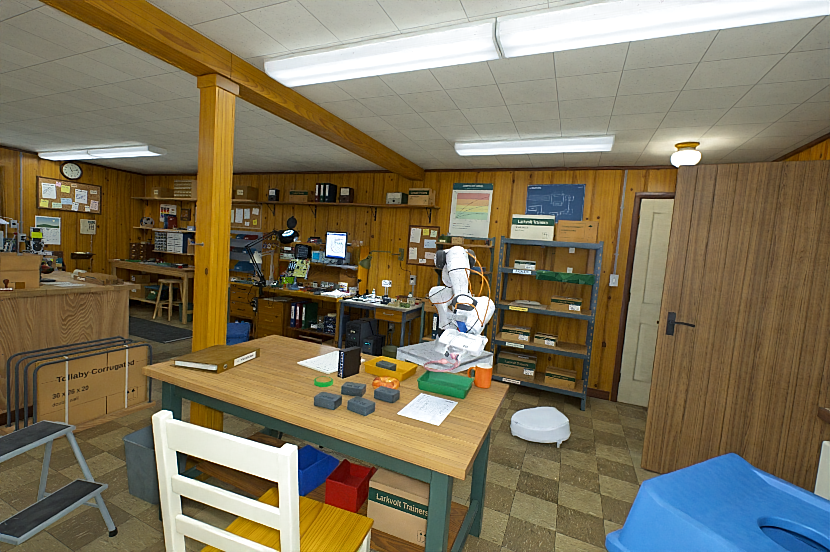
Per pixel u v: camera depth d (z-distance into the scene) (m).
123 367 2.665
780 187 2.108
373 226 4.686
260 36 1.733
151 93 2.573
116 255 6.206
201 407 2.018
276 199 5.208
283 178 5.243
